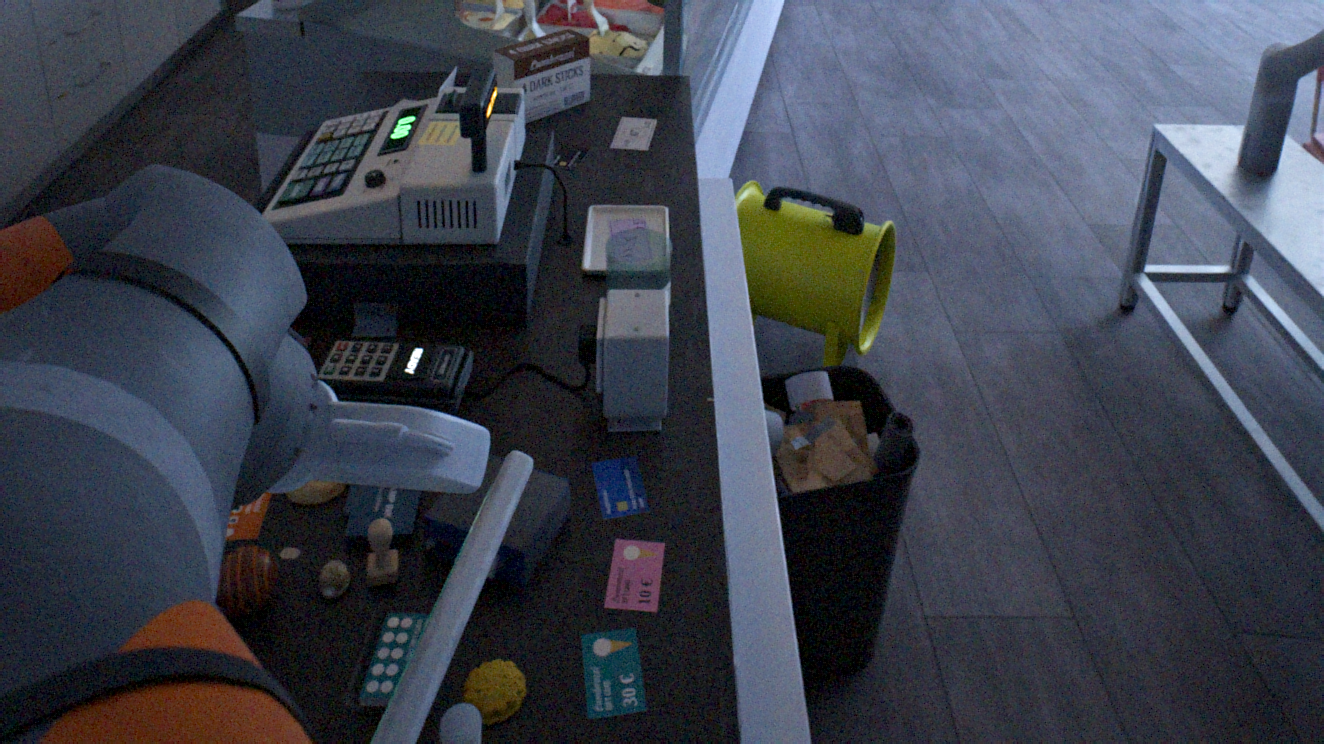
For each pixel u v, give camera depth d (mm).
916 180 3825
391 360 1376
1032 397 2770
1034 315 3100
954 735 1929
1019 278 3274
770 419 1910
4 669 197
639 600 1104
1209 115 4434
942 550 2304
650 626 1077
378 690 992
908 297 3159
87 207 479
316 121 2663
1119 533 2365
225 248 437
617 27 3012
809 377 2013
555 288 1605
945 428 2652
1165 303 2944
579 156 1995
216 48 4762
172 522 286
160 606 219
